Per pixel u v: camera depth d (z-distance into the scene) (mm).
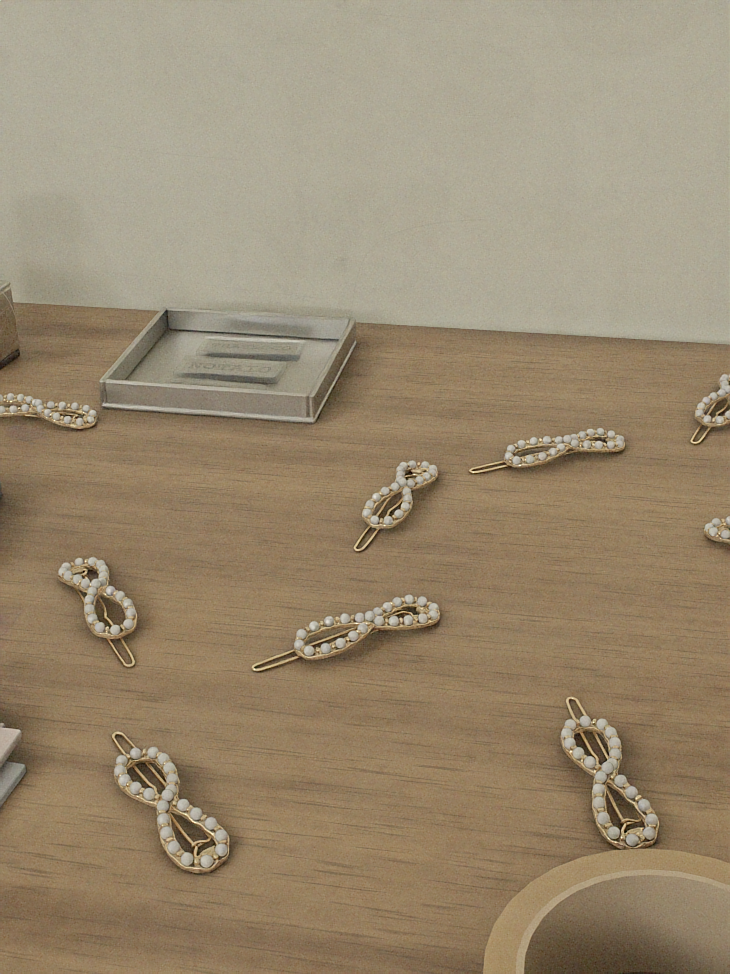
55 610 573
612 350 784
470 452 684
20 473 675
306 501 646
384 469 671
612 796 471
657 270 792
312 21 766
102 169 829
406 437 699
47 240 857
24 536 624
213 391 715
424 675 531
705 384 744
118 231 845
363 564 599
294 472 670
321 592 581
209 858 443
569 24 740
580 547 607
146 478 668
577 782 477
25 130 827
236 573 594
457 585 583
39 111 820
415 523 627
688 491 647
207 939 421
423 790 475
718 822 459
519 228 796
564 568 593
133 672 536
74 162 830
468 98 768
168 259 847
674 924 397
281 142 800
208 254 841
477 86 764
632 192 774
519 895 384
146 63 794
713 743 493
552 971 392
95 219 844
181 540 618
